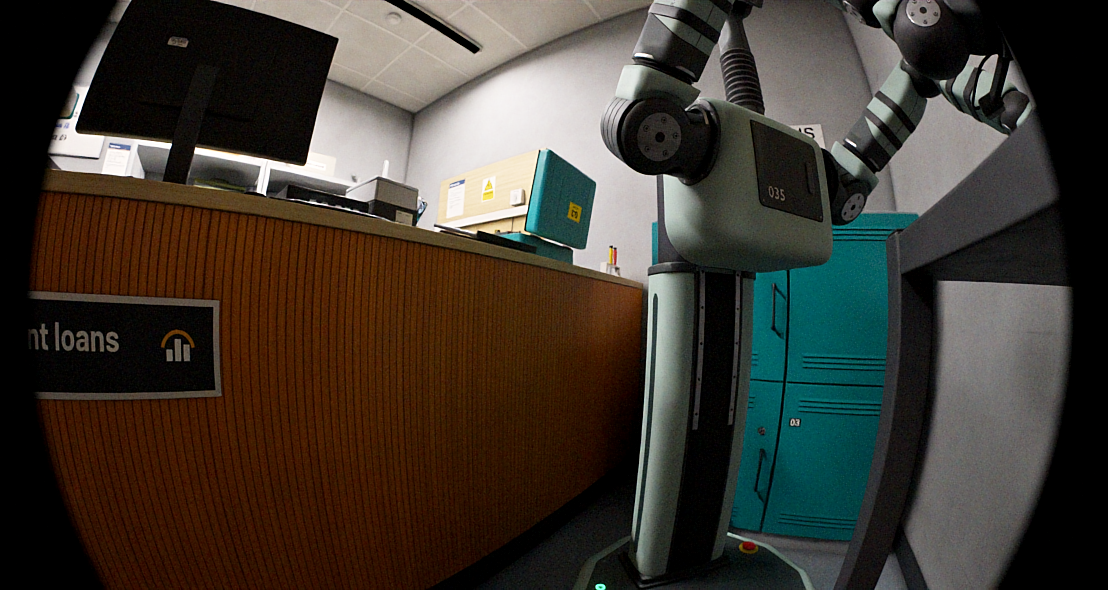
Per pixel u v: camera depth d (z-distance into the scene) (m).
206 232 0.365
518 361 0.973
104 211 0.216
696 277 0.588
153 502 0.260
